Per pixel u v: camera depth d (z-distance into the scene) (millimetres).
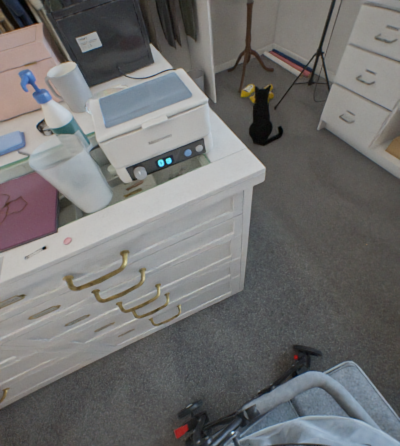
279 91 2138
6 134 599
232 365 1024
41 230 400
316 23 2009
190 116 364
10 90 619
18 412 1074
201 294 899
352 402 464
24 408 1078
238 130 1927
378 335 996
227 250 674
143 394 1022
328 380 492
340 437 262
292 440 280
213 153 447
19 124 650
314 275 1176
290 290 1156
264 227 1379
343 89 1418
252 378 986
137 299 684
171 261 576
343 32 1832
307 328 1053
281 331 1064
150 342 1135
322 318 1065
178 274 669
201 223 499
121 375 1078
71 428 1004
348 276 1146
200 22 1818
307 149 1671
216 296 1037
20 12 1362
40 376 917
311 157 1622
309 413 600
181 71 416
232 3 2141
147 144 376
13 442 1017
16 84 613
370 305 1062
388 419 549
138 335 1024
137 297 682
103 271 484
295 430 282
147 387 1034
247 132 1892
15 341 576
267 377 979
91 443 965
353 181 1451
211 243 585
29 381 908
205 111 368
